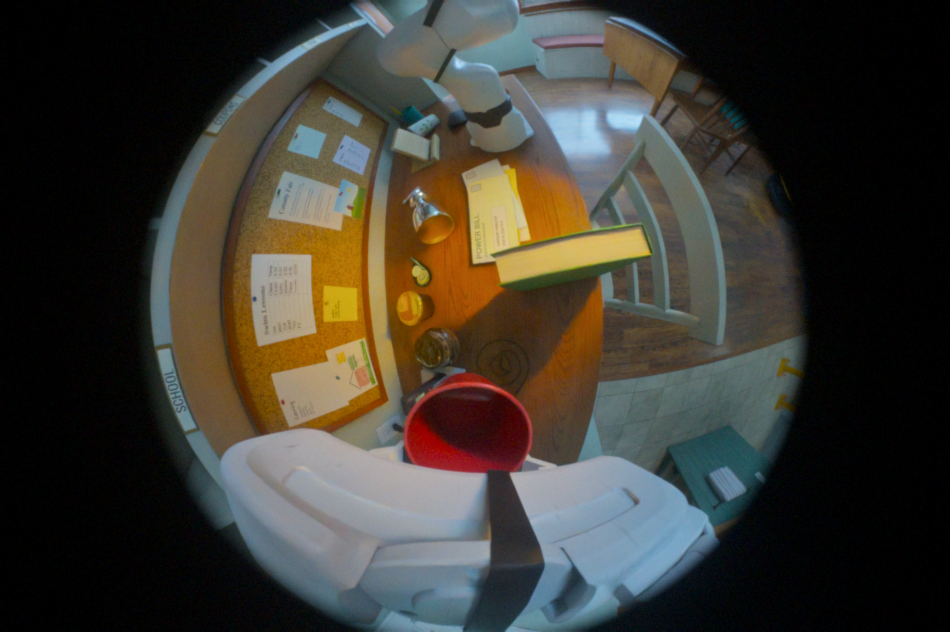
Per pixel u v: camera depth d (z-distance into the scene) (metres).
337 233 0.340
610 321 0.868
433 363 0.362
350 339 0.388
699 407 0.459
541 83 0.599
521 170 0.314
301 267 0.258
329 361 0.321
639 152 0.138
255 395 0.130
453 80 0.109
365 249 0.429
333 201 0.305
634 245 0.109
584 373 0.315
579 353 0.318
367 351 0.435
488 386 0.096
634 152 0.149
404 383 0.536
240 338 0.122
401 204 0.468
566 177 0.276
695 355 0.536
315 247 0.286
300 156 0.163
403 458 0.089
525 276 0.159
